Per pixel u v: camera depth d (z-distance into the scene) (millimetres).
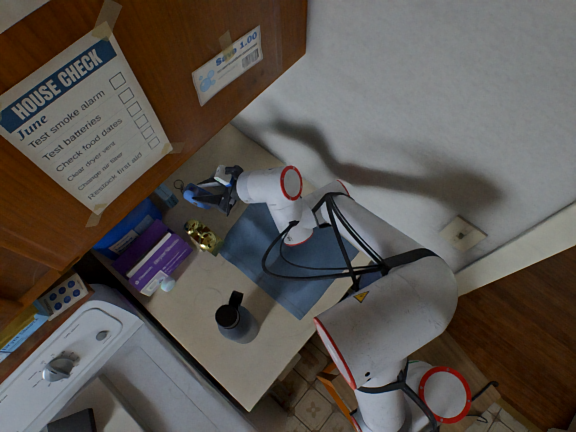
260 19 512
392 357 506
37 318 764
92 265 1176
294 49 670
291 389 1772
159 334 1005
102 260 1079
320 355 1831
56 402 919
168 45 415
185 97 492
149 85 430
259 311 1021
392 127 700
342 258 1074
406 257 586
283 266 1063
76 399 926
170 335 1100
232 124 1257
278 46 599
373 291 540
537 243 637
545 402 1737
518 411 1725
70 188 431
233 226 1112
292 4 581
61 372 873
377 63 606
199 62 472
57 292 818
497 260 758
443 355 1030
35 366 845
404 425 743
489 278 831
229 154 1213
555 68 420
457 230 793
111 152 448
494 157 583
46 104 344
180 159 581
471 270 859
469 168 639
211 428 911
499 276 796
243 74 562
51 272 526
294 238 876
